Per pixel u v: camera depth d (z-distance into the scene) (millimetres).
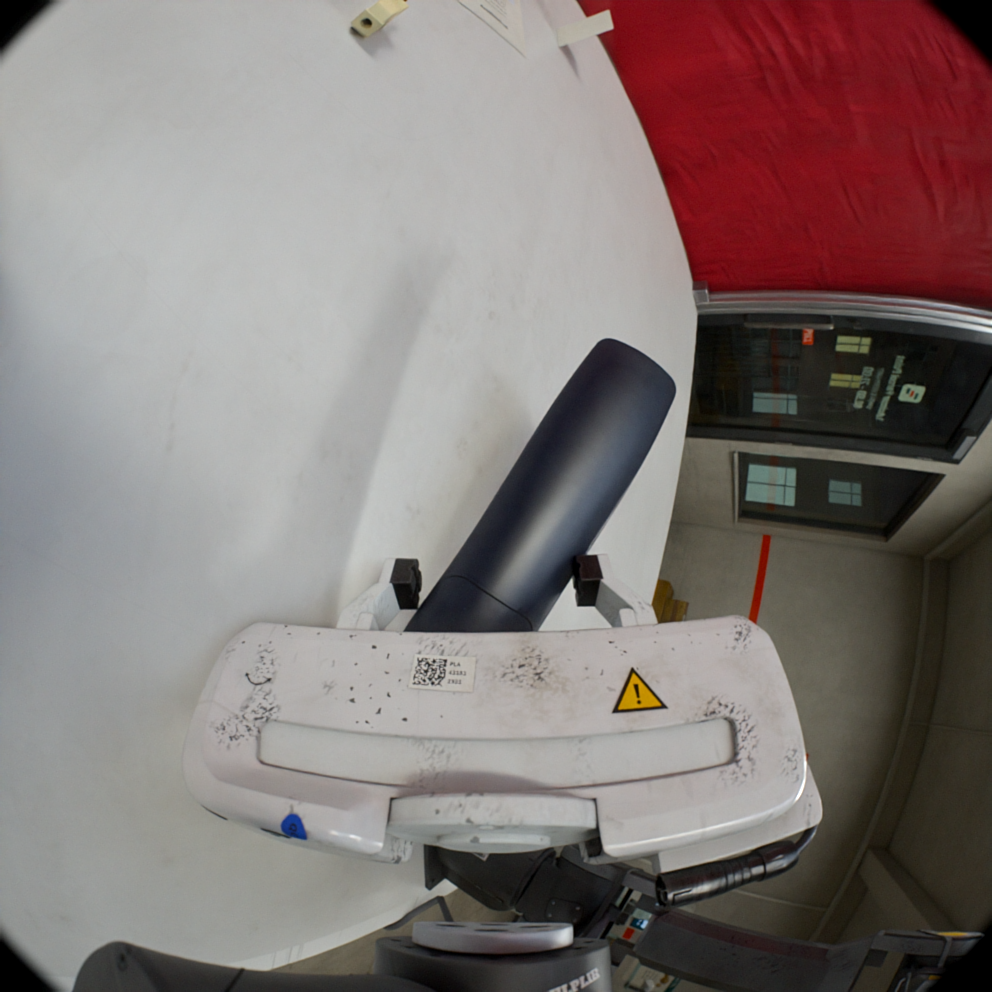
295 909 153
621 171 422
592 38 344
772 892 1710
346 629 132
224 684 106
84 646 90
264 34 89
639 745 95
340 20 112
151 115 73
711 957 124
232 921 117
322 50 114
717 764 86
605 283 390
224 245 117
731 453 2237
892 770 1650
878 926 811
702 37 303
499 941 53
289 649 122
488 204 231
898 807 1475
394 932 1284
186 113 84
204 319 118
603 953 51
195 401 121
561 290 317
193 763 79
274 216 129
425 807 75
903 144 269
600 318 385
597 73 357
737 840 74
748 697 99
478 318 239
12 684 65
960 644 1552
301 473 161
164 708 114
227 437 133
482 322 242
